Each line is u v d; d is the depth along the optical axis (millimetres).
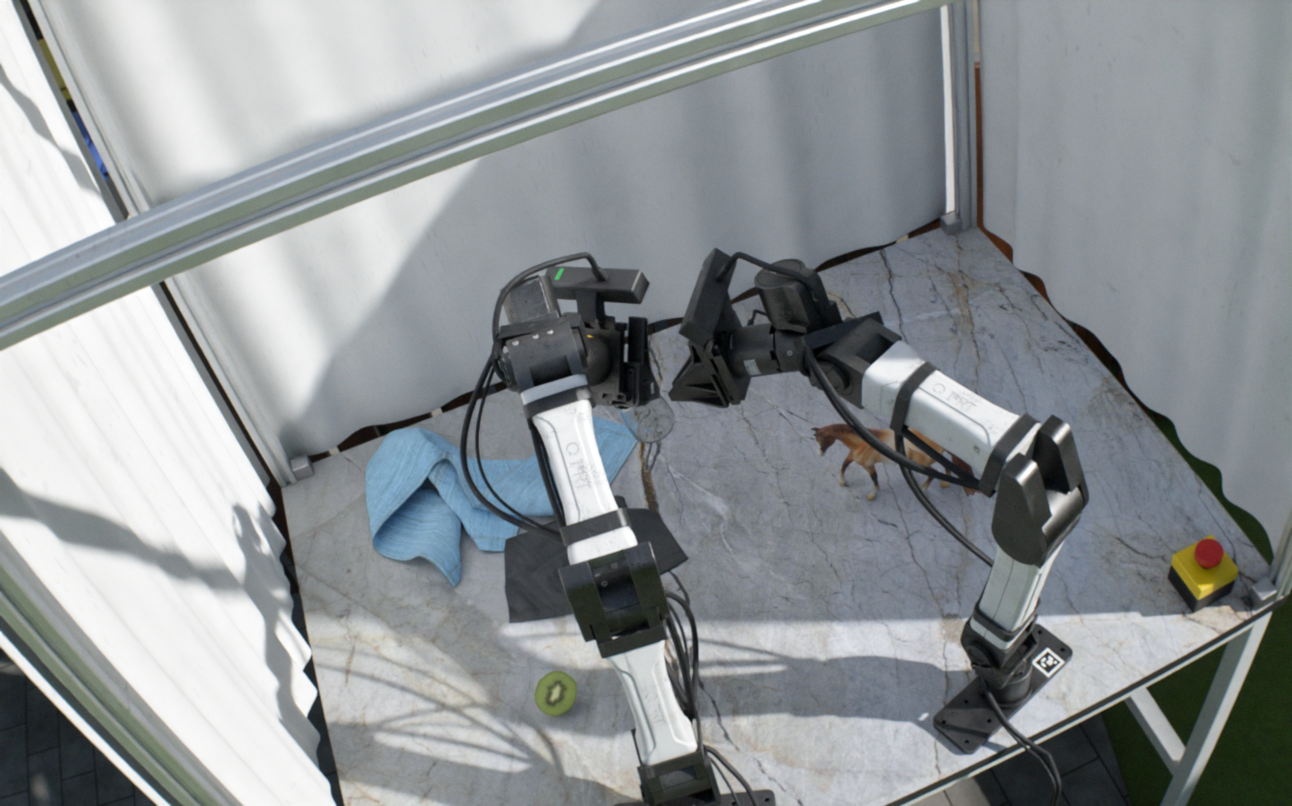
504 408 1974
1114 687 1428
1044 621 1517
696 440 1850
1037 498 1126
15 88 1230
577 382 1198
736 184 1914
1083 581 1546
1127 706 2209
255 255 1714
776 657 1562
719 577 1668
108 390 1222
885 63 1840
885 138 1934
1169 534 1565
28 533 903
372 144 635
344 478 1930
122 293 634
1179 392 1645
